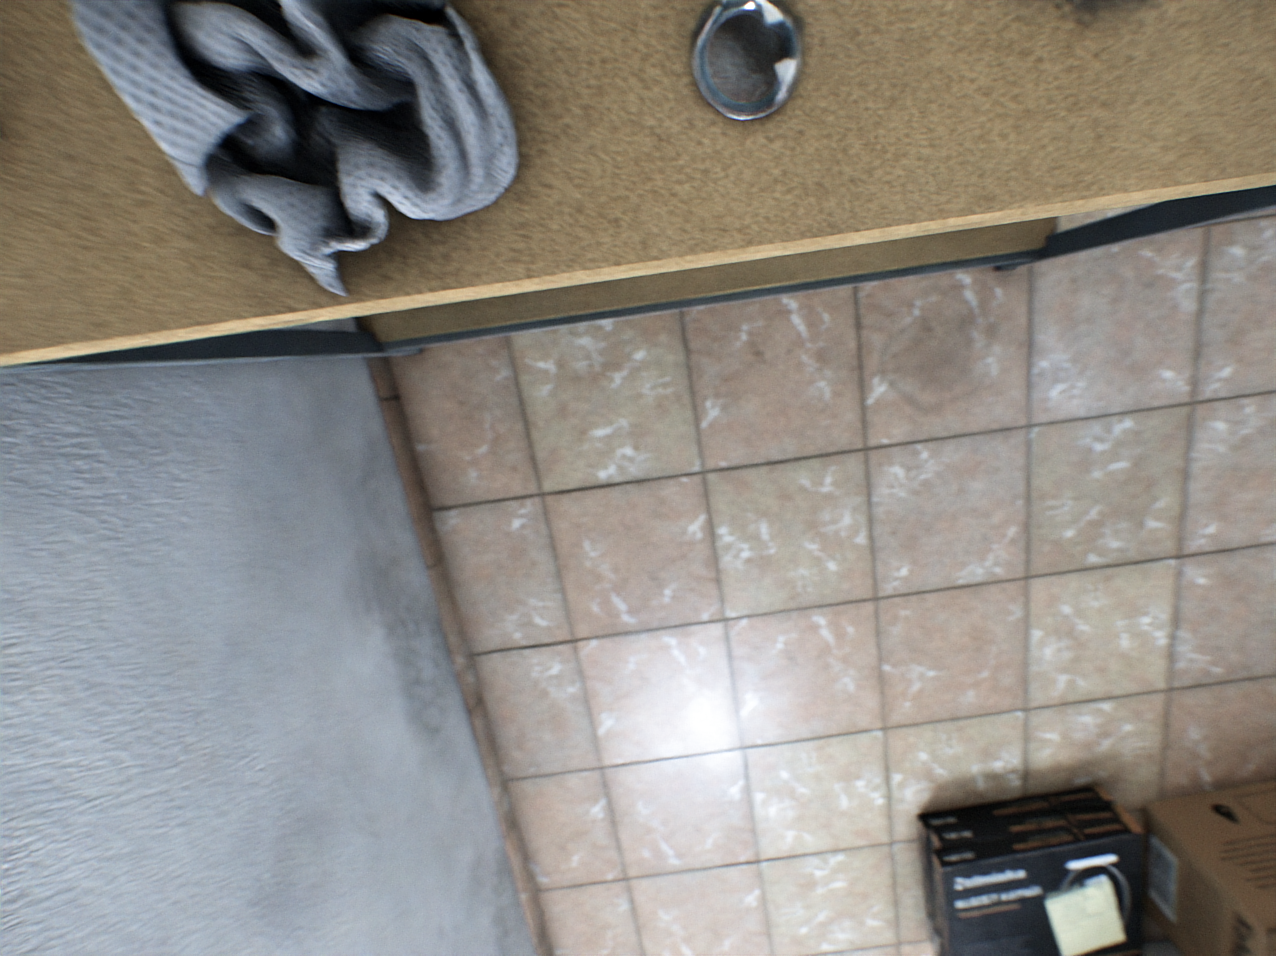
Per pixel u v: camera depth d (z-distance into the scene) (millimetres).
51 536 537
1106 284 1159
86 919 522
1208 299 1172
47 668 519
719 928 1567
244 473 769
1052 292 1160
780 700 1387
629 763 1423
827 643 1351
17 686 496
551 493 1239
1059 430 1234
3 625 492
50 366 485
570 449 1214
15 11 270
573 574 1287
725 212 301
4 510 504
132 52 225
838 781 1453
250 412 794
